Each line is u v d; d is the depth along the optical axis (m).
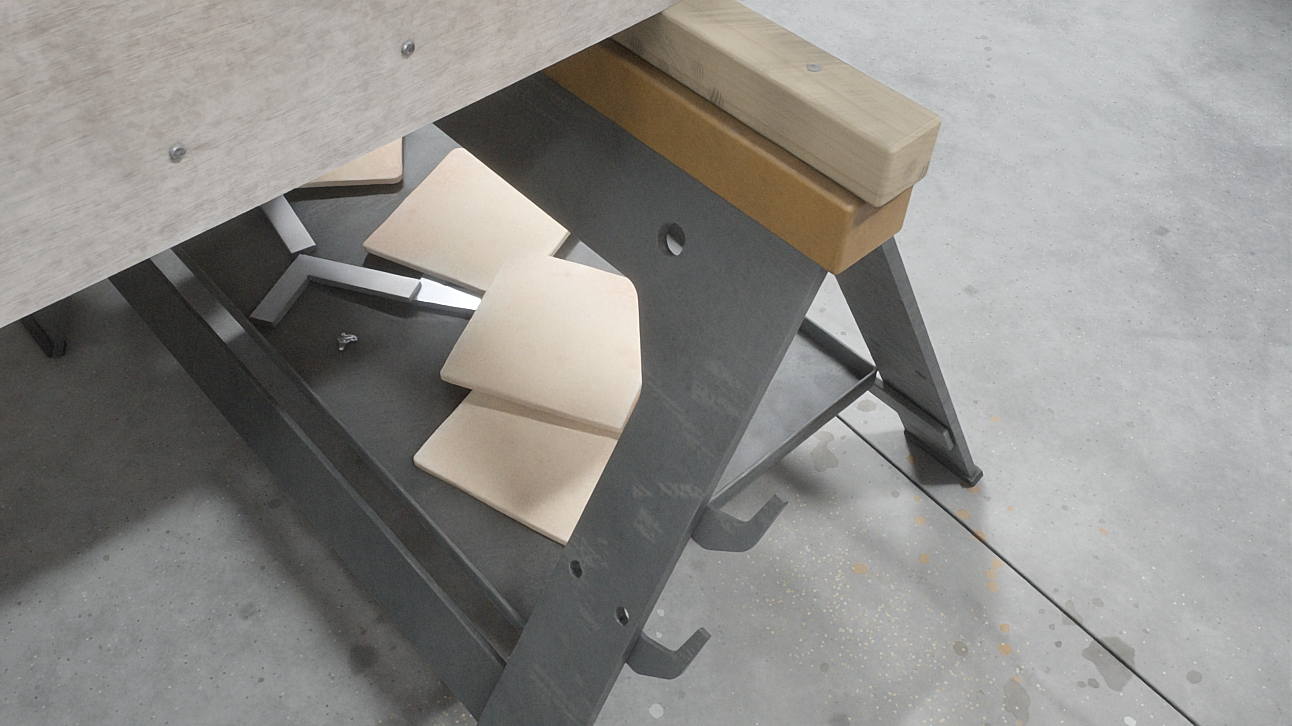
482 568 0.976
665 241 0.767
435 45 0.574
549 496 1.018
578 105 0.792
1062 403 1.407
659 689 1.140
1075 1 2.054
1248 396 1.420
